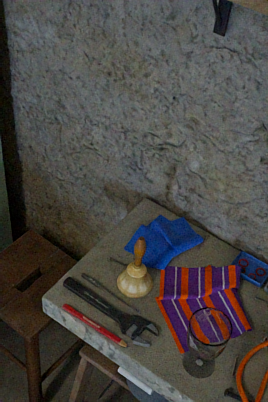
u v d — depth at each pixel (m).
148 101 1.342
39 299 1.693
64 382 2.012
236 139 1.256
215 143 1.291
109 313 1.265
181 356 1.221
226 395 1.169
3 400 1.954
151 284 1.331
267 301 1.331
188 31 1.173
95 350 1.549
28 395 1.972
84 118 1.520
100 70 1.374
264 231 1.356
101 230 1.759
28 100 1.615
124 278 1.315
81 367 1.582
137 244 1.230
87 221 1.782
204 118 1.276
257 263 1.398
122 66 1.327
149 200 1.522
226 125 1.252
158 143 1.394
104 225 1.739
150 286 1.326
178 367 1.204
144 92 1.330
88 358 1.535
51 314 1.318
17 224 2.078
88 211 1.756
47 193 1.839
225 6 1.066
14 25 1.471
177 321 1.277
